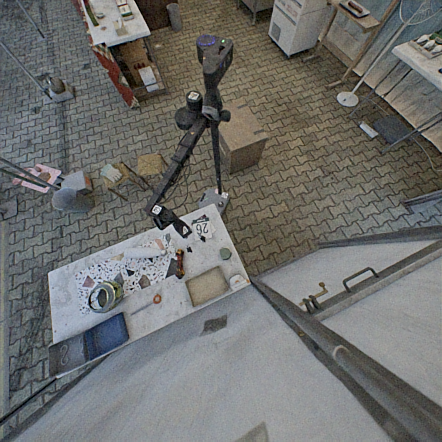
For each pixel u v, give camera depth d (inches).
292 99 90.63
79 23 121.80
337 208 69.54
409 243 31.33
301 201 71.03
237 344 24.89
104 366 43.57
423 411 7.81
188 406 17.61
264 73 98.26
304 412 11.81
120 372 34.59
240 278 30.97
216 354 25.20
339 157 77.80
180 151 26.58
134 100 86.69
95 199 74.29
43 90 91.03
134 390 25.63
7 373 54.26
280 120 86.22
